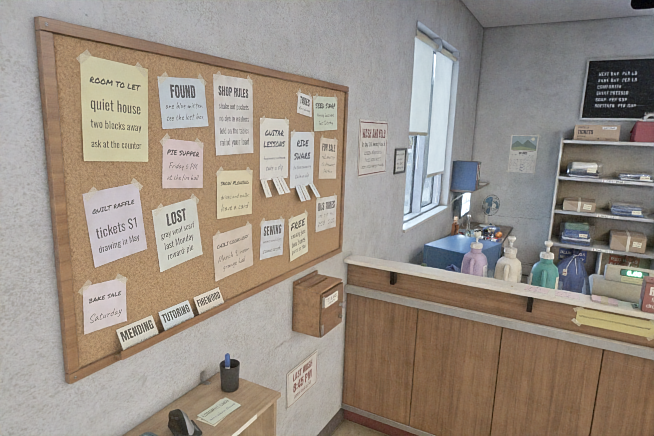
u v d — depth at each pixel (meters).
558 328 2.157
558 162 4.720
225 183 1.610
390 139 3.041
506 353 2.291
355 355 2.731
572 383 2.161
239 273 1.745
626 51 4.661
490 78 5.327
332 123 2.258
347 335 2.737
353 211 2.650
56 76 1.050
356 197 2.664
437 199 4.707
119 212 1.241
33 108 1.027
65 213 1.098
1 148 0.980
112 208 1.220
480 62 5.350
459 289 2.358
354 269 2.643
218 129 1.544
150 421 1.417
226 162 1.603
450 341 2.425
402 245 3.550
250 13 1.642
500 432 2.369
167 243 1.405
